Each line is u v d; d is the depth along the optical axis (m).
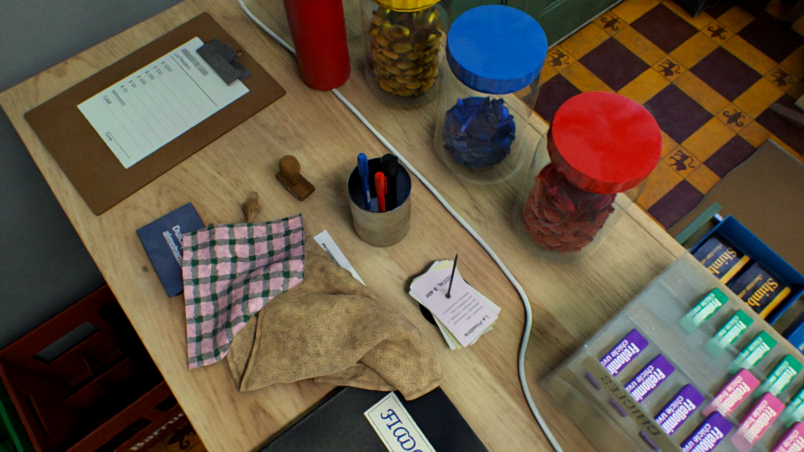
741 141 1.954
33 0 0.816
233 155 0.785
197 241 0.709
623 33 2.177
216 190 0.760
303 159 0.783
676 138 1.957
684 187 1.869
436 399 0.624
